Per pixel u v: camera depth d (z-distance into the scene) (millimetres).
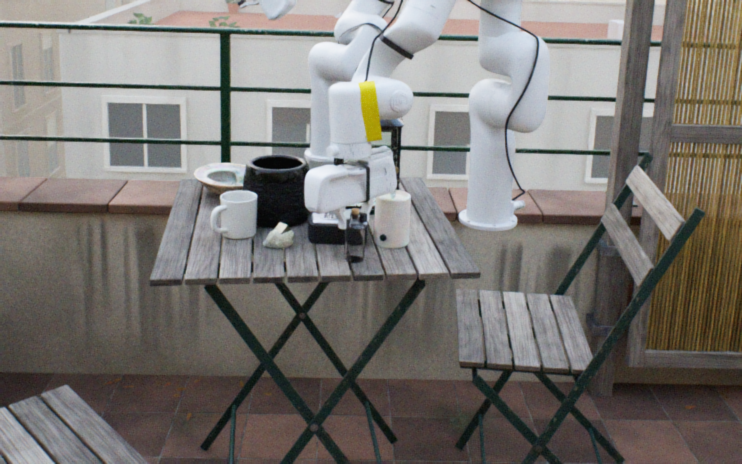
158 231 2416
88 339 2489
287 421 2303
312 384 2493
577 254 2462
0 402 2348
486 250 2452
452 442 2234
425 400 2428
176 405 2361
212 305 2473
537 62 1632
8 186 2497
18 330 2477
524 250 2455
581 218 2415
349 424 2299
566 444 2241
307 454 2163
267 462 2125
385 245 1641
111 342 2493
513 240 2447
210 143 2455
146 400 2381
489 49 1680
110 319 2476
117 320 2477
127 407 2344
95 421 1480
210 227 1723
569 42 2396
